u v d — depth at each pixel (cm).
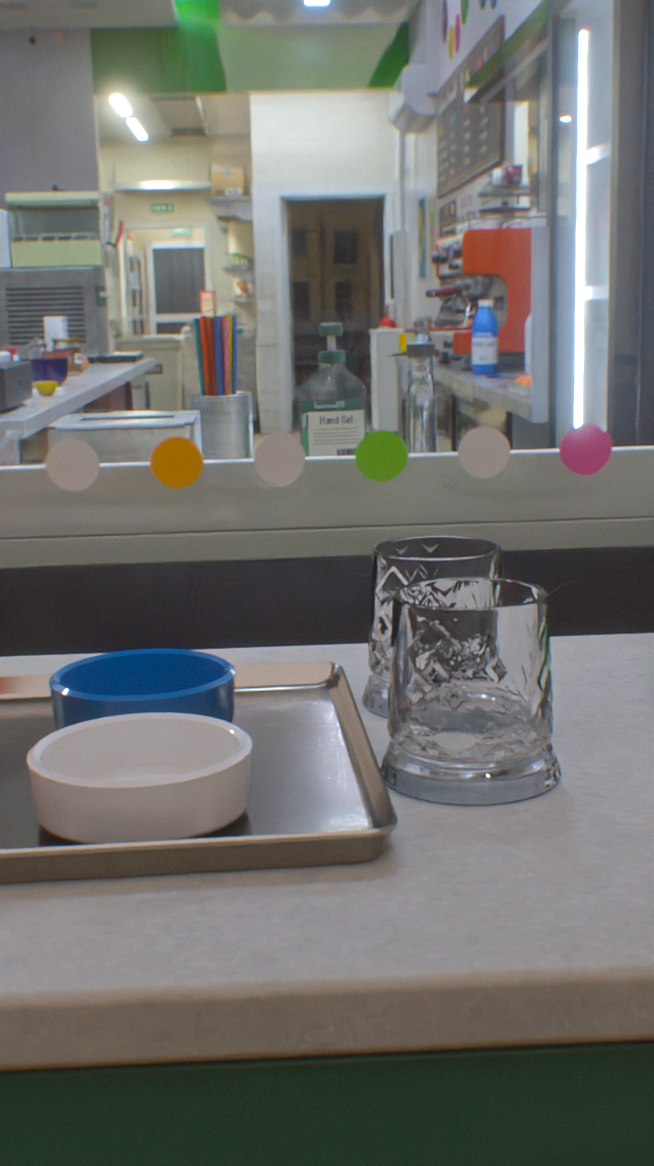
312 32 1028.0
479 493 132.6
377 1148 50.3
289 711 78.3
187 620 134.1
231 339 157.5
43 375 394.9
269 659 91.8
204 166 1596.4
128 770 66.5
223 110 1401.9
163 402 1014.5
